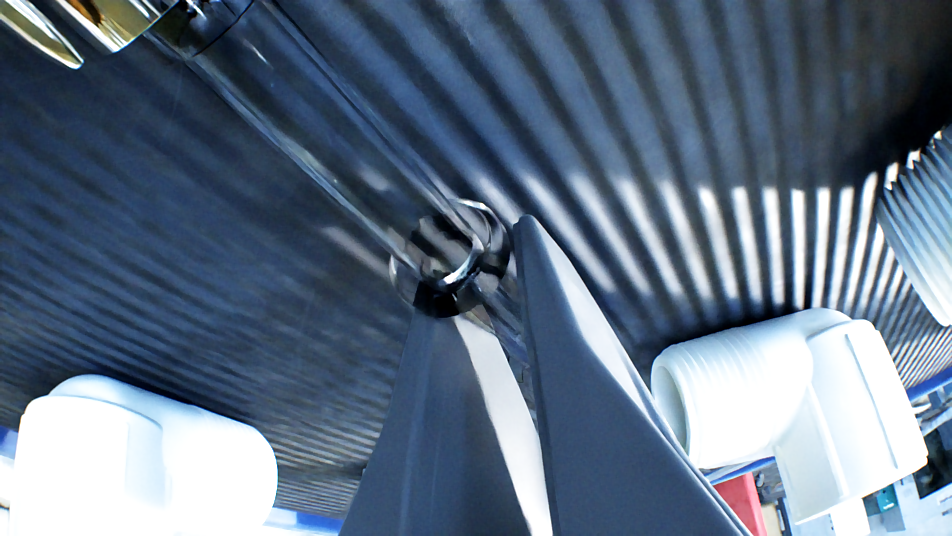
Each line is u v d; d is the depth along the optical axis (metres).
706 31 0.066
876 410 0.110
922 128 0.085
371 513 0.066
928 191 0.079
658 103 0.076
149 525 0.099
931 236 0.078
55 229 0.077
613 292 0.119
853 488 0.105
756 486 1.159
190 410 0.129
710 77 0.073
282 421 0.155
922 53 0.069
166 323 0.105
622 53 0.068
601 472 0.052
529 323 0.071
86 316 0.099
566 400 0.060
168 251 0.087
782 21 0.065
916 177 0.083
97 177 0.071
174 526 0.119
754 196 0.097
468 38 0.064
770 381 0.123
